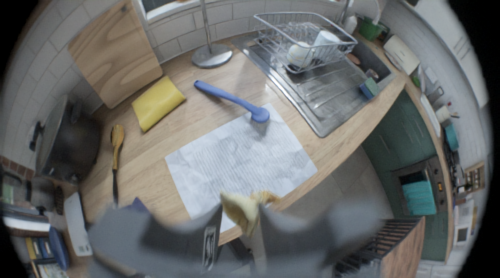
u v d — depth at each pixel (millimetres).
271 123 343
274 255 72
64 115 164
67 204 222
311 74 416
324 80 410
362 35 634
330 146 326
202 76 398
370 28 527
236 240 834
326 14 514
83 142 240
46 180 203
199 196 285
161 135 332
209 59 409
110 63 259
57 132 142
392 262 319
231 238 257
